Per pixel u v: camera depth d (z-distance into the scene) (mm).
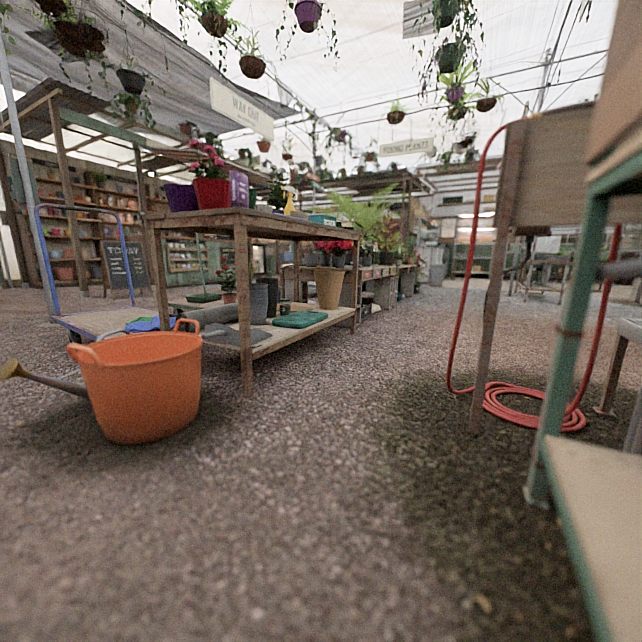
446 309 3589
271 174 6768
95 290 4898
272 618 519
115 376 884
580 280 639
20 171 2294
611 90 521
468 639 494
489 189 8476
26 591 555
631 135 756
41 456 920
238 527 690
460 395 1358
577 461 628
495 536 675
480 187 973
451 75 3537
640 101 406
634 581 395
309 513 730
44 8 2305
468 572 598
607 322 2964
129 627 502
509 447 995
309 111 5621
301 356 1847
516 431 1086
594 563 418
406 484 821
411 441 1020
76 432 1045
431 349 2029
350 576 588
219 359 1771
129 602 537
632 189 597
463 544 657
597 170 569
